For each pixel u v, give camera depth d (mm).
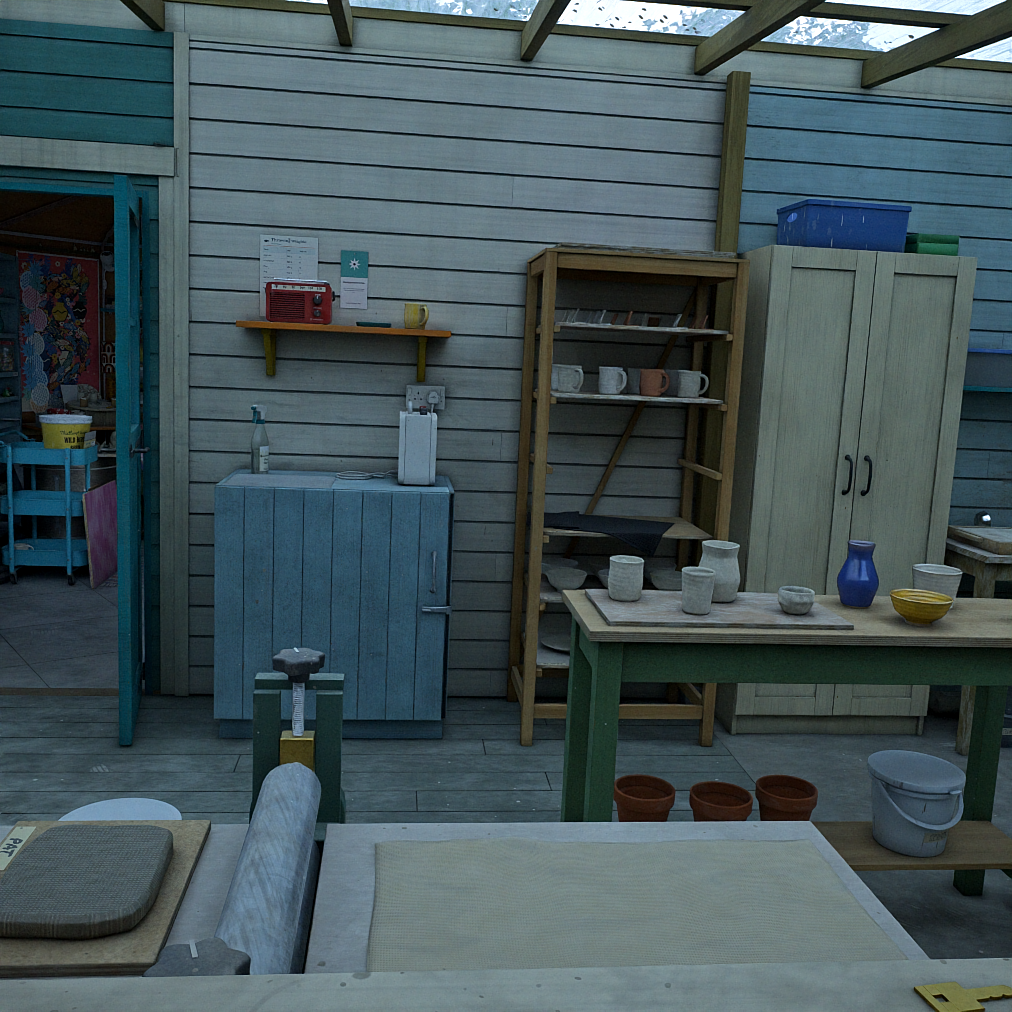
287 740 1146
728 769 3482
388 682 3517
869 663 2280
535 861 1054
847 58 3869
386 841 1081
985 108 3945
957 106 3932
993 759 2657
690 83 3809
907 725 3899
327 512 3406
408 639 3502
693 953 909
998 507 4205
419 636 3505
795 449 3656
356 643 3484
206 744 3483
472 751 3533
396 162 3737
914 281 3610
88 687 3991
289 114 3672
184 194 3664
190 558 3873
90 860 957
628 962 891
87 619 4943
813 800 2447
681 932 941
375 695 3519
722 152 3821
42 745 3409
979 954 2438
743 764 3531
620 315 3912
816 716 3852
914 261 3591
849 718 3868
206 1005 501
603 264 3387
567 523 3660
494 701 4051
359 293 3790
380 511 3425
